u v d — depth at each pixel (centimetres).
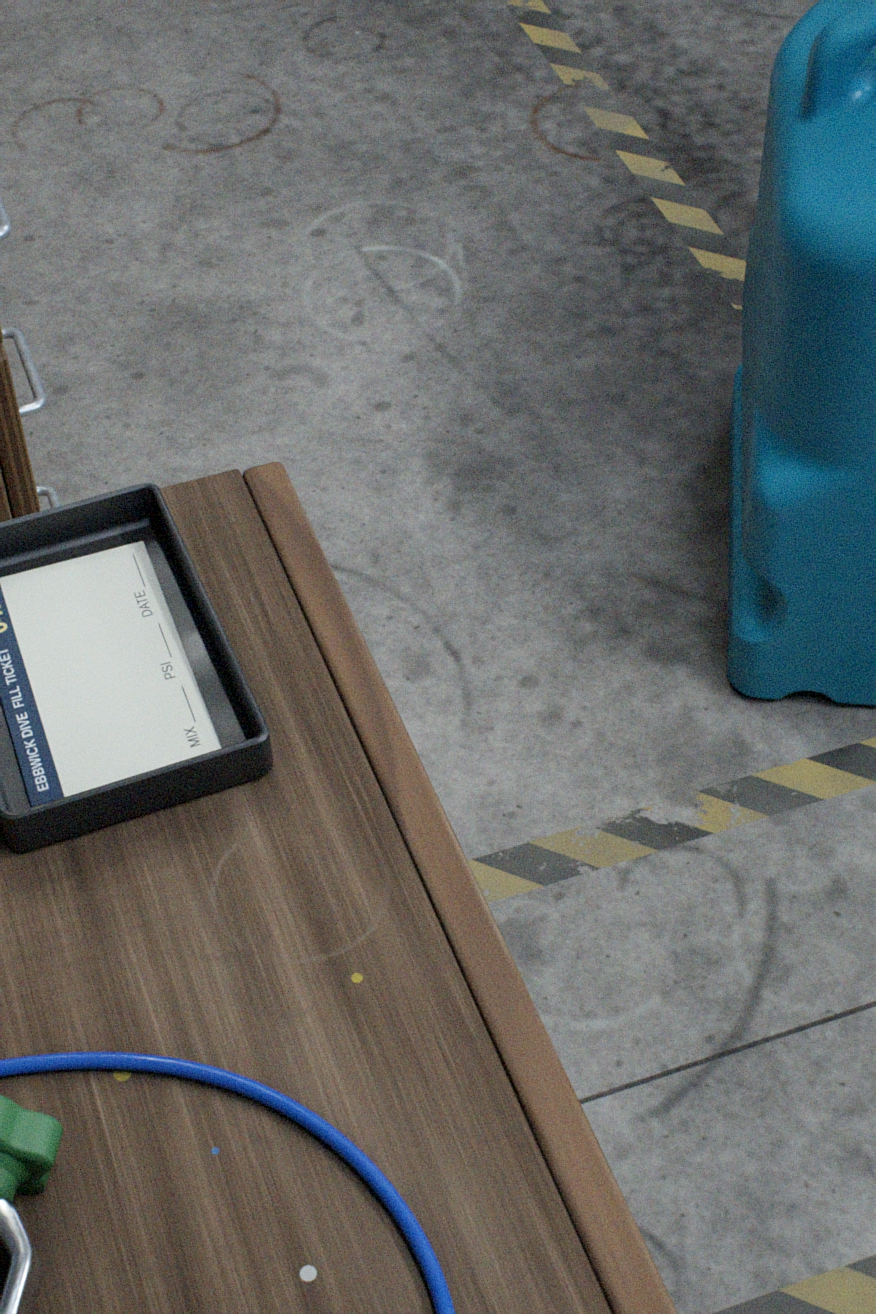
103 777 75.6
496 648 202.8
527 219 251.8
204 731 77.0
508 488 218.7
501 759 193.1
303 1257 63.0
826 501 177.2
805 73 178.0
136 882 73.0
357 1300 62.0
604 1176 64.6
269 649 80.5
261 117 269.0
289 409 228.6
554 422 225.8
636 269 244.2
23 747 76.7
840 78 169.3
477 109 268.8
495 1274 62.4
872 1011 173.0
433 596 208.0
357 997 69.4
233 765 74.8
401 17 285.2
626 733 194.8
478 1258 62.8
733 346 233.8
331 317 239.7
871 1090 167.9
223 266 247.1
